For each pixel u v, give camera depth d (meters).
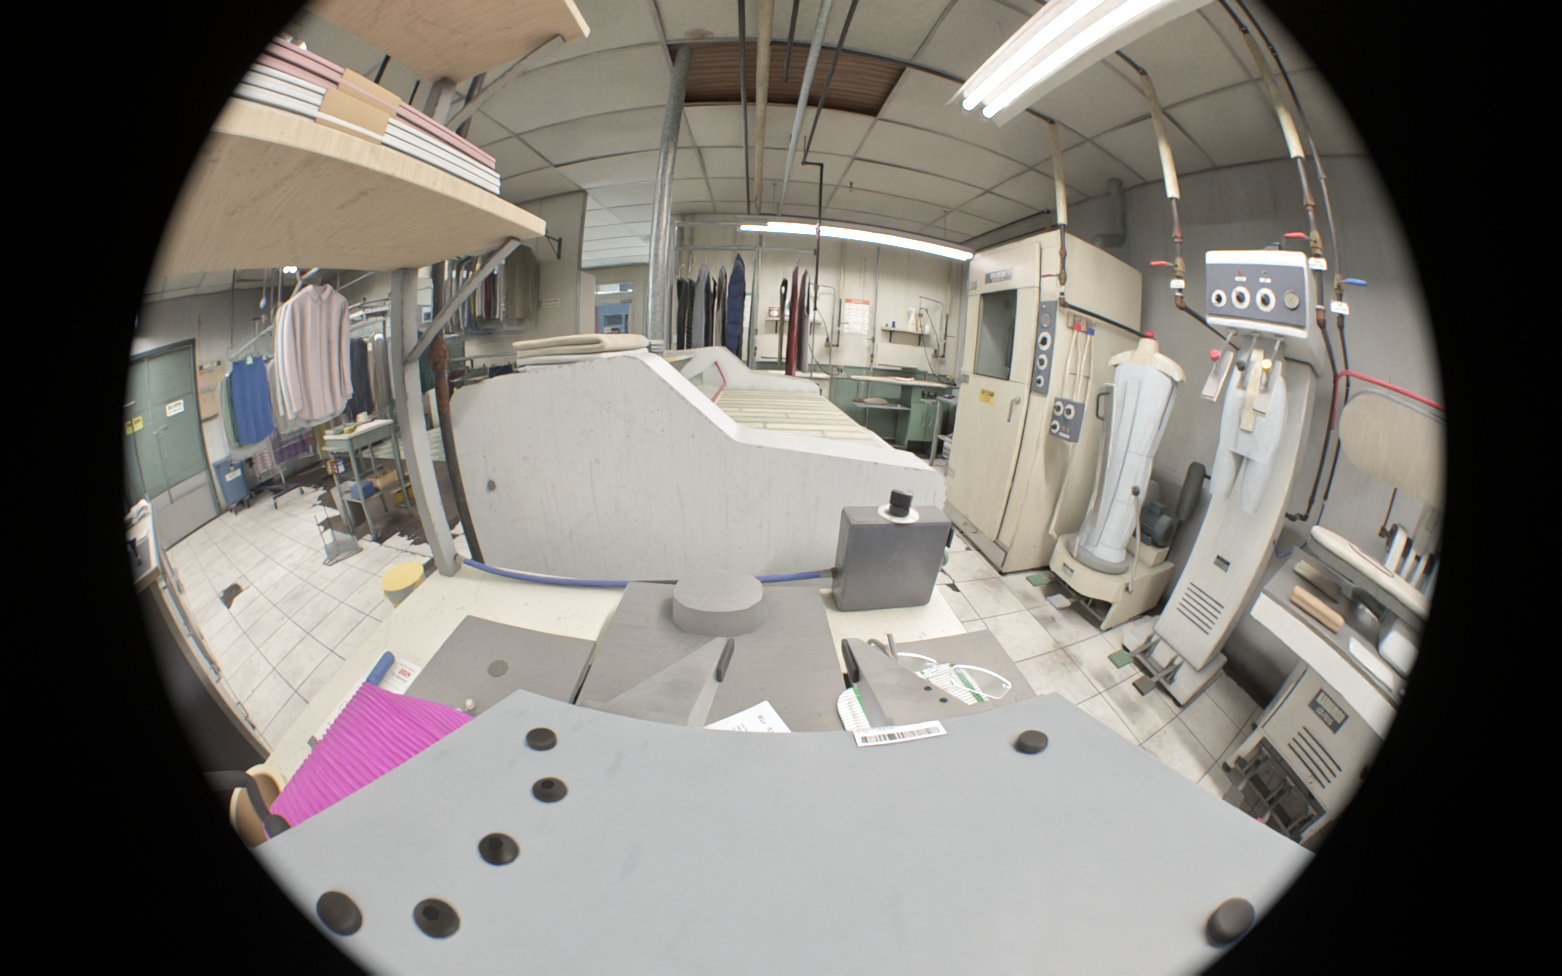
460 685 0.197
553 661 0.257
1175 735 0.634
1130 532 1.292
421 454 0.338
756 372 1.736
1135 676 1.012
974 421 2.257
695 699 0.089
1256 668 0.591
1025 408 1.762
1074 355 1.527
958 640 0.317
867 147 2.002
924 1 0.603
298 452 1.513
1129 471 1.251
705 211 3.540
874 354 4.281
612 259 5.490
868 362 4.307
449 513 2.168
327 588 0.976
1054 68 0.562
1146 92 0.451
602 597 0.422
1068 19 0.300
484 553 0.523
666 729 0.058
